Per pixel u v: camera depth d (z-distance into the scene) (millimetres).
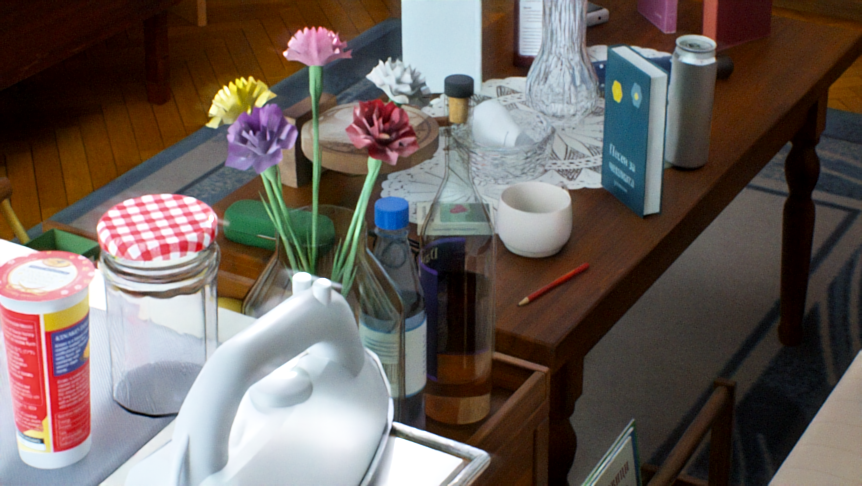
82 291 1216
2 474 1242
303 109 2663
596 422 3124
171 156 4125
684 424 3119
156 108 4400
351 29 4894
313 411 1182
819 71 3091
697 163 2720
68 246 2143
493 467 1792
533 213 2442
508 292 2384
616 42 3216
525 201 2540
